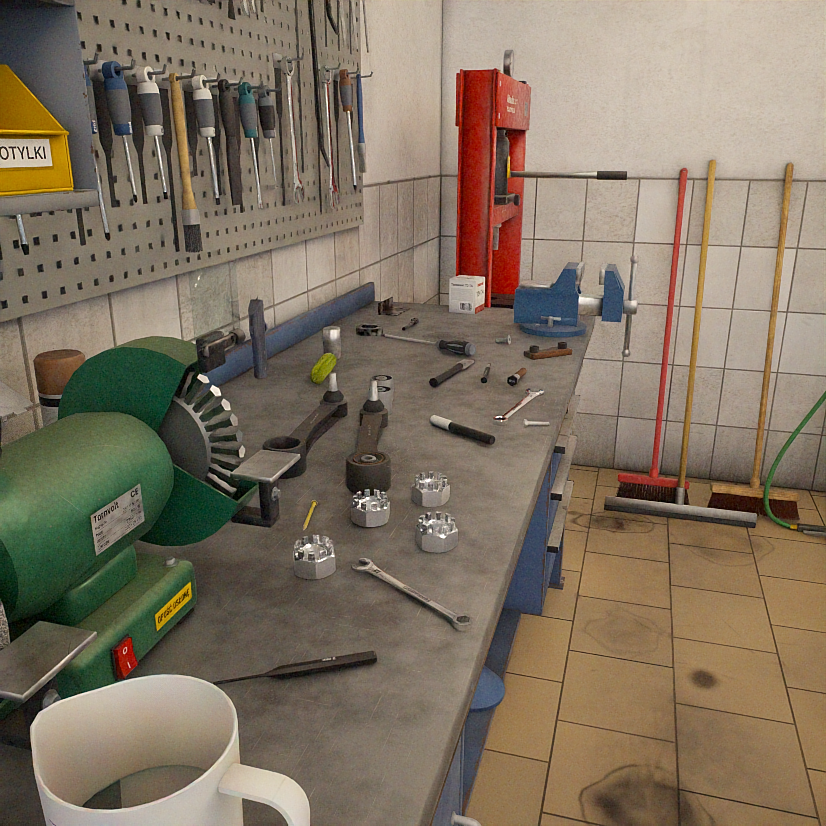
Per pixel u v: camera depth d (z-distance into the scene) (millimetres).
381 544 962
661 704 1990
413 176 2886
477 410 1450
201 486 845
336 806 581
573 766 1790
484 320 2197
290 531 994
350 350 1871
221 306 1637
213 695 481
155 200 1350
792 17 2743
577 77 2992
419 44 2806
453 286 2274
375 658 737
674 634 2276
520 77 3048
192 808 410
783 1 2735
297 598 847
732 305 3093
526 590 1982
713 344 3158
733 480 3305
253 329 1597
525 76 3042
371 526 1004
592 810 1672
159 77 1325
